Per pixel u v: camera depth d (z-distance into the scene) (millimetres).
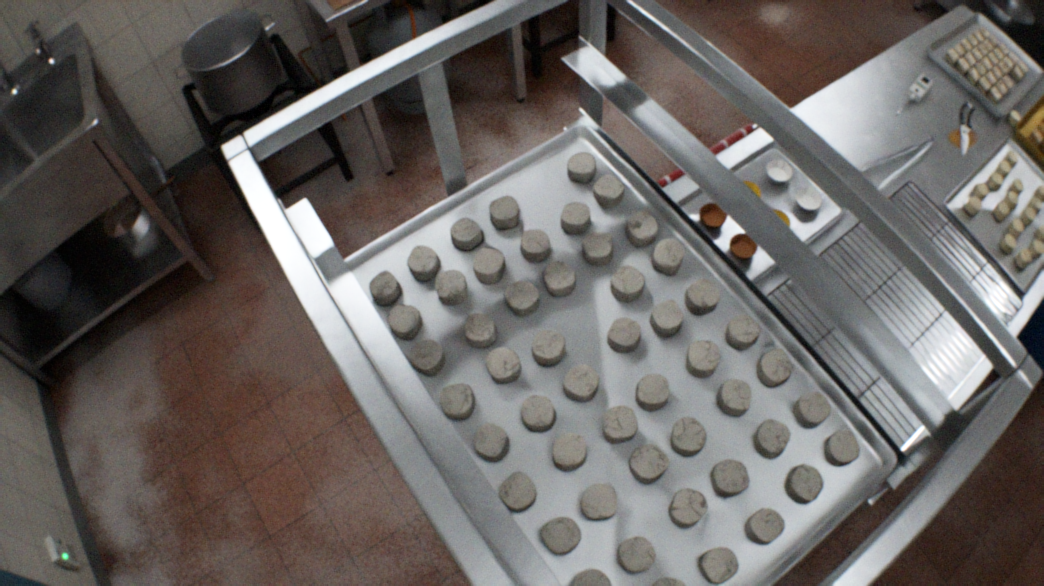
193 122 2455
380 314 808
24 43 1682
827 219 1349
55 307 2121
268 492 1984
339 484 1991
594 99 887
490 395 751
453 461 587
